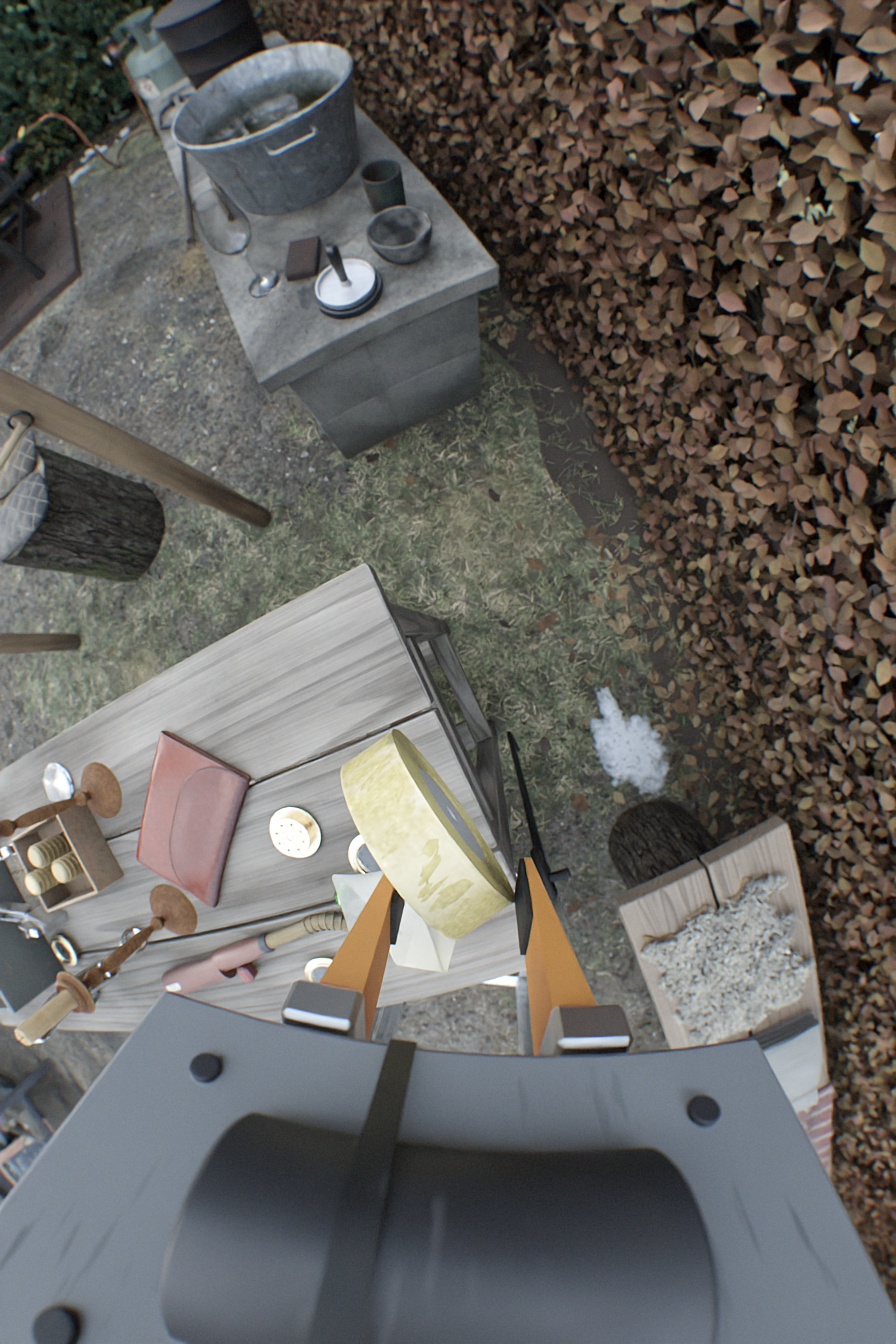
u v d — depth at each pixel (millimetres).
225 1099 53
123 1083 51
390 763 151
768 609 733
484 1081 61
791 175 269
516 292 1155
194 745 356
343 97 508
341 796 338
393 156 683
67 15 740
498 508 1181
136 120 1399
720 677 972
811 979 646
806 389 556
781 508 610
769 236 326
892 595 435
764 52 176
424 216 611
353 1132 51
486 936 323
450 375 1021
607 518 1138
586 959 1160
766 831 679
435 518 1206
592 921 1158
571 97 393
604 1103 54
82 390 1397
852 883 689
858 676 818
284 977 351
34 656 1440
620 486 1130
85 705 1399
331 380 857
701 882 690
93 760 376
